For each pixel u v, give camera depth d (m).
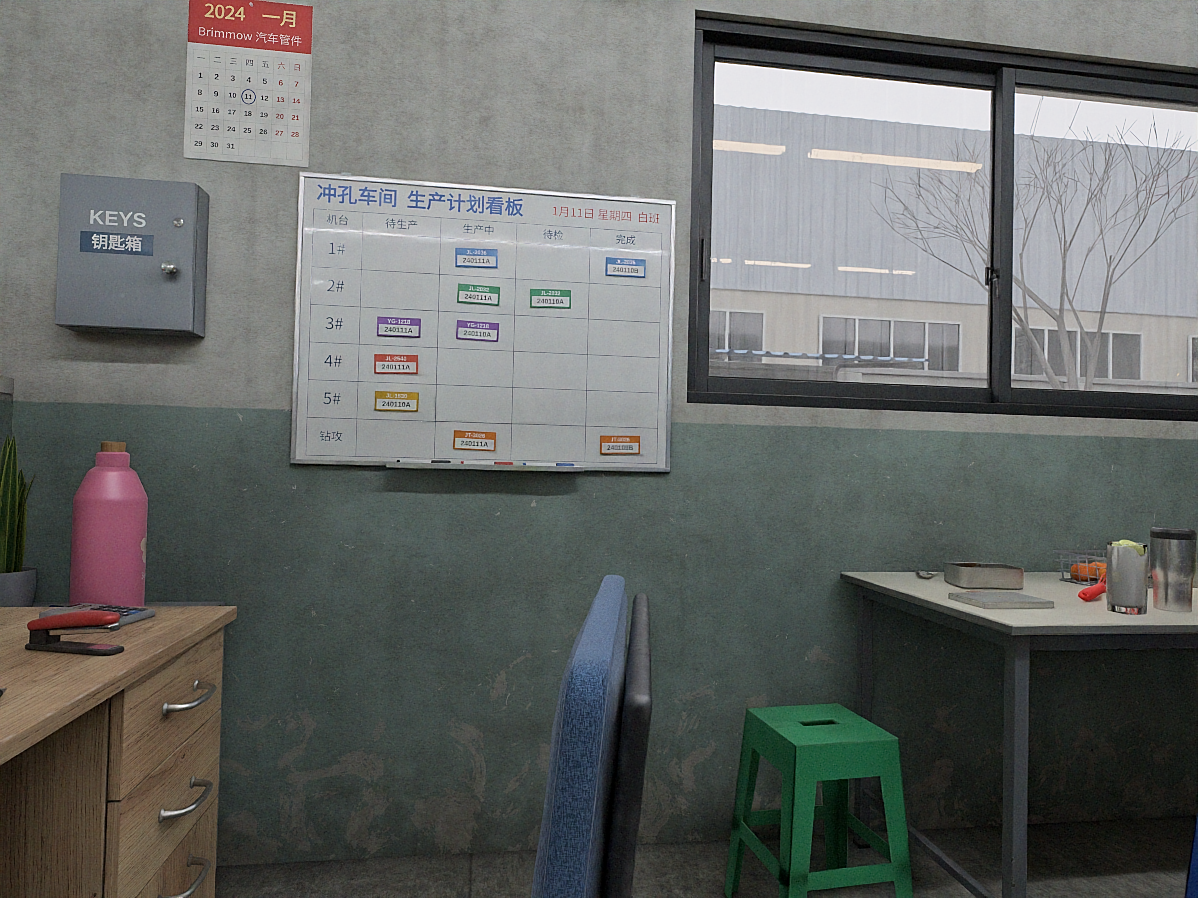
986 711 2.207
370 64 1.976
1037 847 2.082
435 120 1.999
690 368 2.122
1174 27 2.338
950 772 2.187
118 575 1.538
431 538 1.979
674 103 2.096
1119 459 2.285
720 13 2.127
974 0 2.238
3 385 1.796
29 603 1.621
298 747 1.922
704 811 2.076
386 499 1.964
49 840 1.046
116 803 1.061
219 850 1.890
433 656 1.975
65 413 1.854
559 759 0.469
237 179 1.922
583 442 2.028
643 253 2.061
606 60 2.070
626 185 2.072
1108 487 2.278
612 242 2.049
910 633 2.175
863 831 1.775
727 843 2.063
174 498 1.888
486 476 2.003
